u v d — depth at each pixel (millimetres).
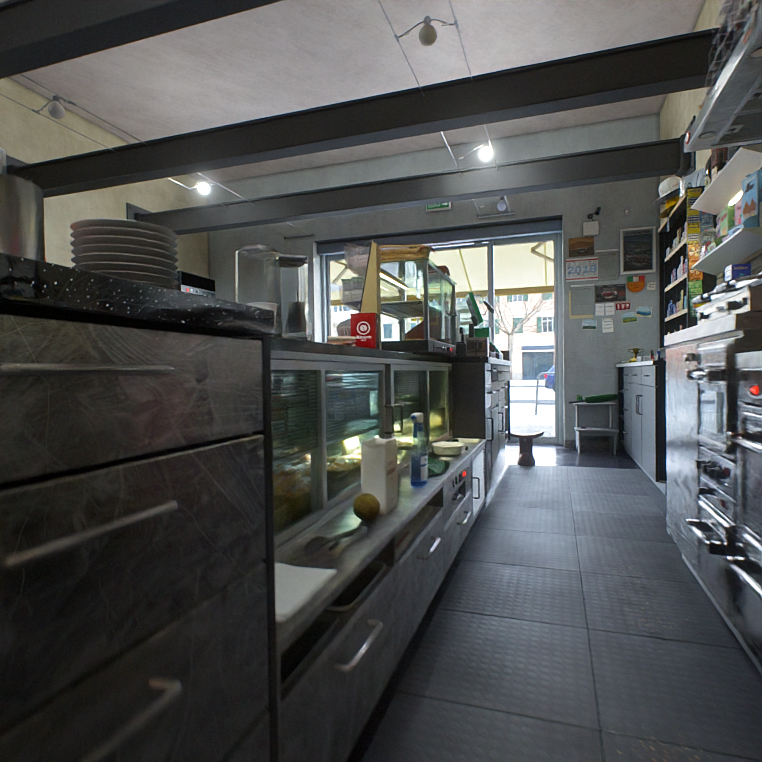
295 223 6568
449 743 1163
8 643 381
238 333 662
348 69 4394
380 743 1167
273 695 736
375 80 4565
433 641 1606
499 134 5640
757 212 2390
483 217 5812
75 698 434
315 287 6546
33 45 2447
